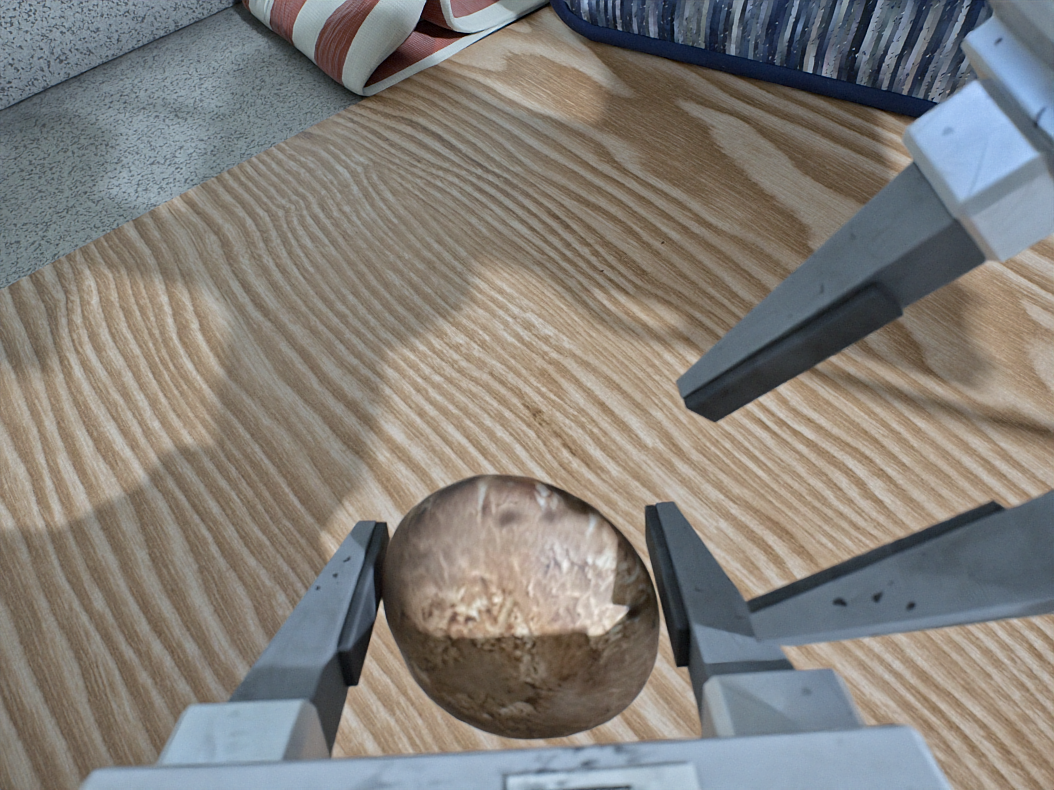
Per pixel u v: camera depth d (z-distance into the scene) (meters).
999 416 0.246
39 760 0.206
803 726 0.083
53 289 0.318
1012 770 0.186
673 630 0.108
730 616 0.103
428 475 0.251
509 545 0.108
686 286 0.291
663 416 0.257
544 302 0.292
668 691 0.205
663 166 0.333
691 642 0.104
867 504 0.232
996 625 0.208
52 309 0.311
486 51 0.400
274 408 0.272
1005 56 0.089
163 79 0.417
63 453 0.267
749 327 0.106
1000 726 0.193
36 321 0.308
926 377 0.258
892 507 0.231
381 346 0.285
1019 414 0.246
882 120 0.341
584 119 0.358
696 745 0.071
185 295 0.310
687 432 0.252
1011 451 0.239
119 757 0.205
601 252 0.305
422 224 0.323
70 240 0.342
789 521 0.231
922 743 0.070
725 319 0.280
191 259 0.322
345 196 0.339
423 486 0.248
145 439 0.268
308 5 0.399
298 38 0.405
